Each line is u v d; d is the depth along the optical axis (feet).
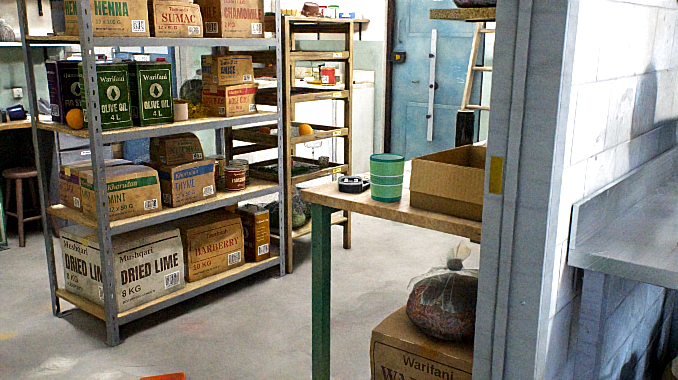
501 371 3.954
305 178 11.188
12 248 12.488
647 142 5.229
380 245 12.811
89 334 8.941
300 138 10.914
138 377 7.829
